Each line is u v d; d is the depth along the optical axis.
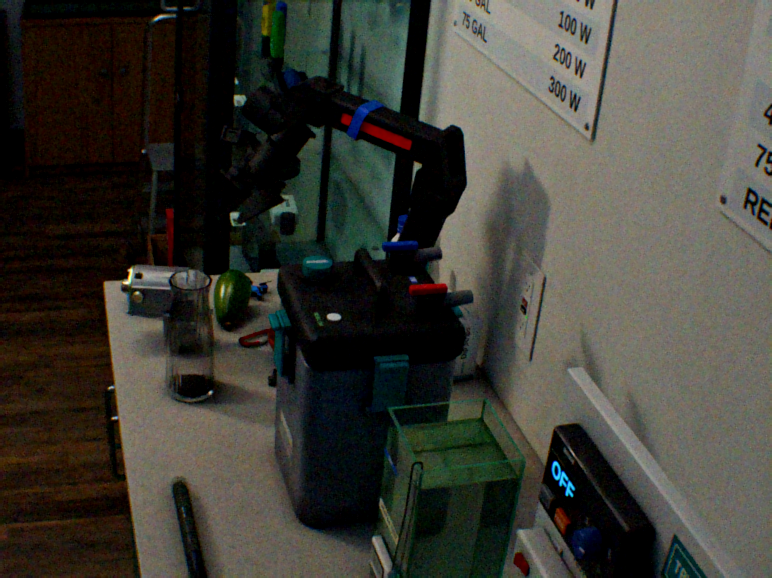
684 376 1.217
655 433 1.286
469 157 1.840
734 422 1.120
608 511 0.933
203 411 1.651
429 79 2.014
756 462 1.082
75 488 2.777
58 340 3.428
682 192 1.199
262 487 1.500
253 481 1.510
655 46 1.231
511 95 1.650
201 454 1.553
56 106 4.446
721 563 0.817
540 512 1.149
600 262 1.404
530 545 1.110
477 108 1.790
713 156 1.133
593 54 1.371
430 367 1.353
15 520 2.631
